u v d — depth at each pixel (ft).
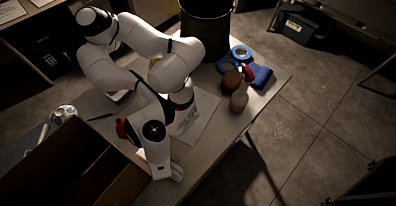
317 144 6.057
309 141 6.102
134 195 2.423
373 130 6.320
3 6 5.271
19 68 7.341
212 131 3.082
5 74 7.194
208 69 3.689
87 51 2.172
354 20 5.901
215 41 3.399
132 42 2.237
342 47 8.159
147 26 2.245
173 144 2.969
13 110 6.470
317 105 6.748
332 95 6.963
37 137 2.986
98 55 2.177
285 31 8.253
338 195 5.348
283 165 5.728
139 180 2.269
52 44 6.272
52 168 2.159
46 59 6.365
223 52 3.747
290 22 7.836
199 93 3.384
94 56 2.154
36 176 2.027
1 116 6.357
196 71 3.661
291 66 7.593
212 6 3.736
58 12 7.073
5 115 6.376
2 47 6.668
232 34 8.416
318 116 6.539
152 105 2.152
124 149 2.918
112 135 3.022
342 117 6.535
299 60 7.754
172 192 2.640
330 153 5.923
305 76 7.363
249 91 3.461
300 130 6.280
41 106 6.560
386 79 7.362
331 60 7.787
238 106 3.039
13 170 1.761
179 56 2.117
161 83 2.022
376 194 3.816
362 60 7.818
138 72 3.630
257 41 8.234
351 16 5.831
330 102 6.817
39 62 6.318
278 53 7.918
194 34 3.300
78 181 2.675
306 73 7.436
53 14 6.996
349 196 4.495
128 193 2.190
